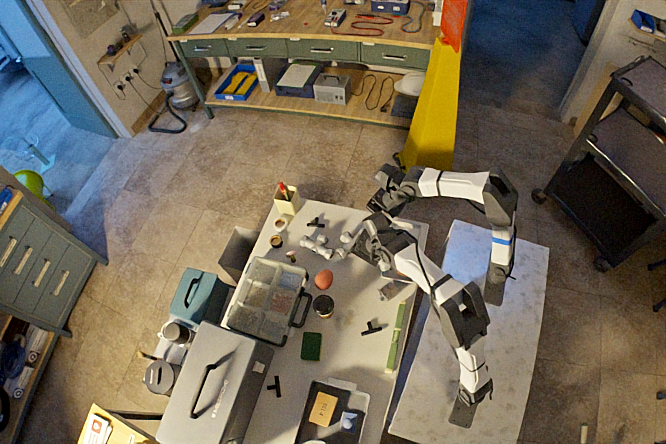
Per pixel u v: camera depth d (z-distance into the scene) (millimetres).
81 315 1895
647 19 1400
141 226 2239
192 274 1279
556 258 1816
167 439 732
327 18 1801
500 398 846
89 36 2032
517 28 3295
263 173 2377
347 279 1137
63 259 1717
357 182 2254
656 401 1259
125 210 2337
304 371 985
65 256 1730
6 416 1335
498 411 826
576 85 2152
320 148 2453
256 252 1224
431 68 1472
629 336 1490
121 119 2614
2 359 1455
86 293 1982
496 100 2602
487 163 2247
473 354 670
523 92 2645
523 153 2270
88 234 2254
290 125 2622
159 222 2240
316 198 2215
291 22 1906
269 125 2648
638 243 1363
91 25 1964
